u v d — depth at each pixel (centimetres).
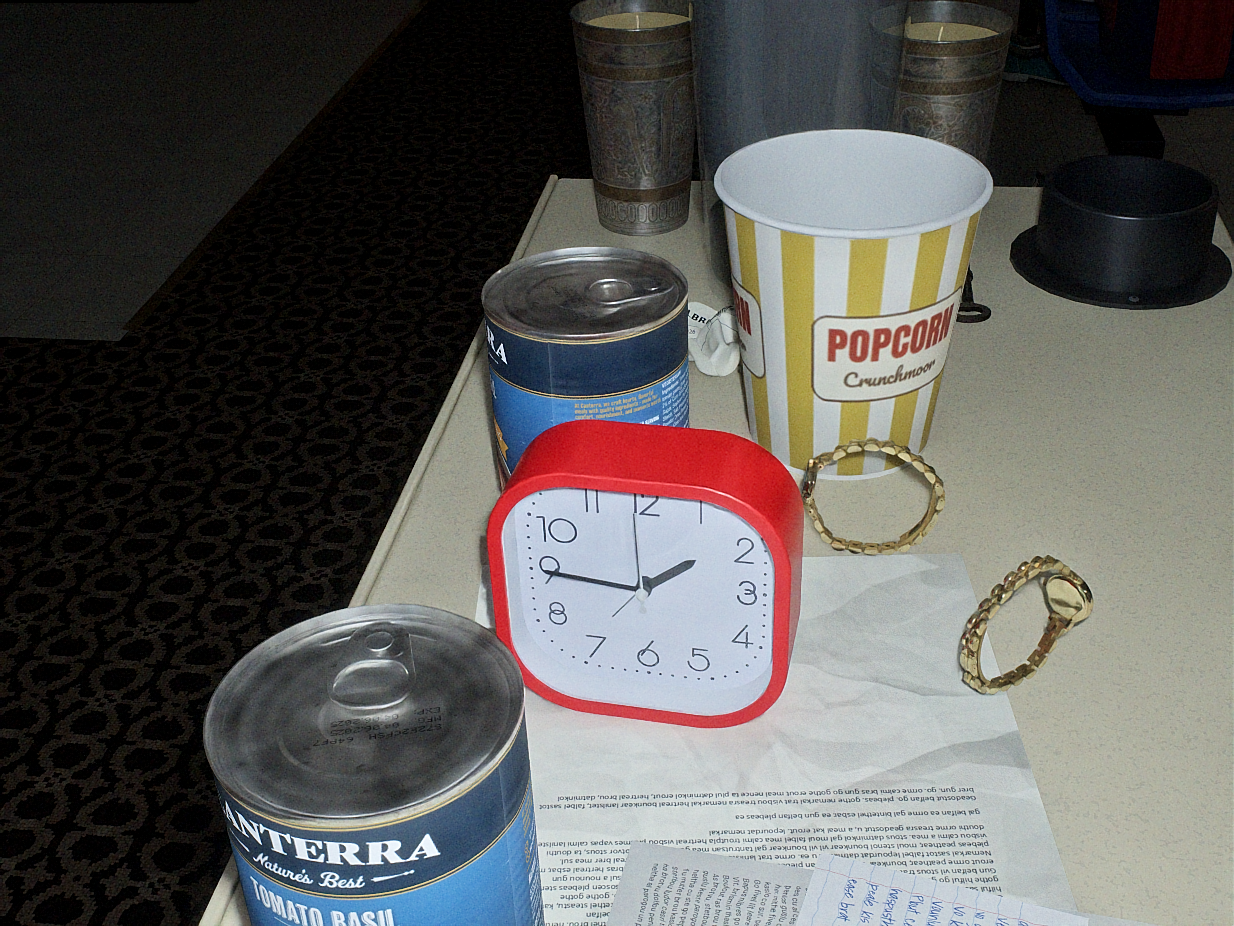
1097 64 267.8
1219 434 71.3
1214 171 332.6
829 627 59.8
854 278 62.0
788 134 70.1
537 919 43.7
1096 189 90.2
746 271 65.1
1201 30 248.7
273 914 39.6
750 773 53.0
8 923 162.3
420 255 309.2
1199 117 362.2
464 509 68.1
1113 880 48.4
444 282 297.6
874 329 63.6
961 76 82.5
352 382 263.7
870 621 60.0
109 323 287.3
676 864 49.4
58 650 202.3
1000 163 341.3
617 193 92.2
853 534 65.3
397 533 66.9
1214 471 68.6
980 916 47.1
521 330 58.6
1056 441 71.3
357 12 469.7
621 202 92.5
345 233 320.4
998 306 83.6
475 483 69.9
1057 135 355.2
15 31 465.2
